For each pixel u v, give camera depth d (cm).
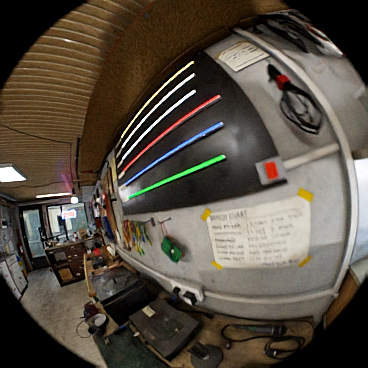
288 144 17.9
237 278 25.8
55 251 98.3
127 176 61.7
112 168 84.9
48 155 69.2
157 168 43.3
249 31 12.5
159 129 41.7
